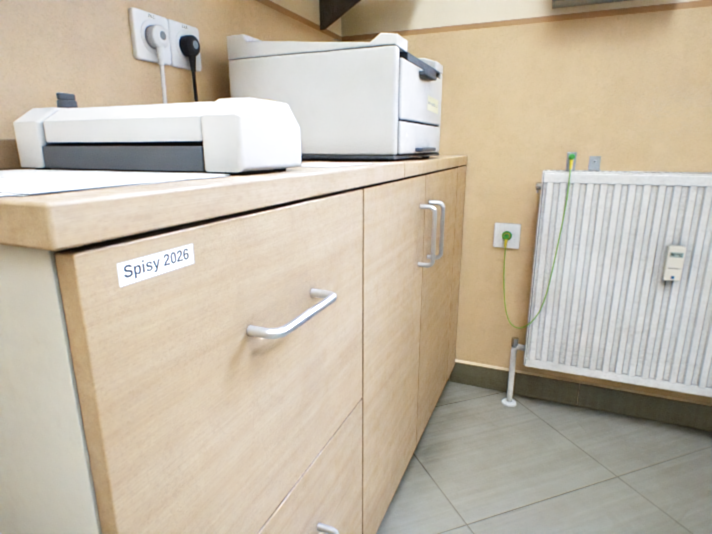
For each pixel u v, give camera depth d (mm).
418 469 1220
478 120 1436
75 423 307
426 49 1447
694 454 1276
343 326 659
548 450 1294
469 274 1561
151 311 330
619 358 1320
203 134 473
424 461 1250
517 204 1449
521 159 1414
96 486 318
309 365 571
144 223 314
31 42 652
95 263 285
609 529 1028
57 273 282
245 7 1073
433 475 1197
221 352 408
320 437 623
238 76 936
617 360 1324
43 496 345
